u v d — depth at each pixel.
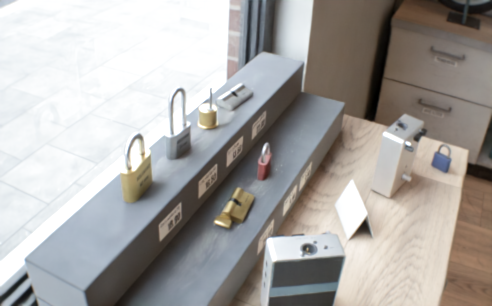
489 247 1.749
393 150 0.878
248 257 0.730
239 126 0.842
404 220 0.881
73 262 0.573
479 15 2.050
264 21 1.090
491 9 1.864
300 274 0.638
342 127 1.131
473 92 1.892
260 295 0.729
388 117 2.113
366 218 0.847
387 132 0.878
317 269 0.637
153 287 0.641
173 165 0.744
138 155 0.674
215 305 0.653
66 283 0.549
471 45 1.794
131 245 0.613
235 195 0.779
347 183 0.963
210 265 0.680
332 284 0.660
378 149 1.066
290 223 0.863
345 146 1.068
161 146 0.782
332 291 0.667
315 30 1.155
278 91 0.967
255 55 1.130
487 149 2.122
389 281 0.760
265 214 0.772
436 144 1.096
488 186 2.064
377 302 0.725
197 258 0.689
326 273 0.644
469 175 2.125
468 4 1.859
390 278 0.765
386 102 2.084
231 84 0.965
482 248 1.745
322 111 1.042
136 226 0.633
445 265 0.790
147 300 0.623
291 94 1.049
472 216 1.895
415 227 0.866
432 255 0.809
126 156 0.637
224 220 0.739
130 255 0.617
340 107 1.061
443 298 1.548
